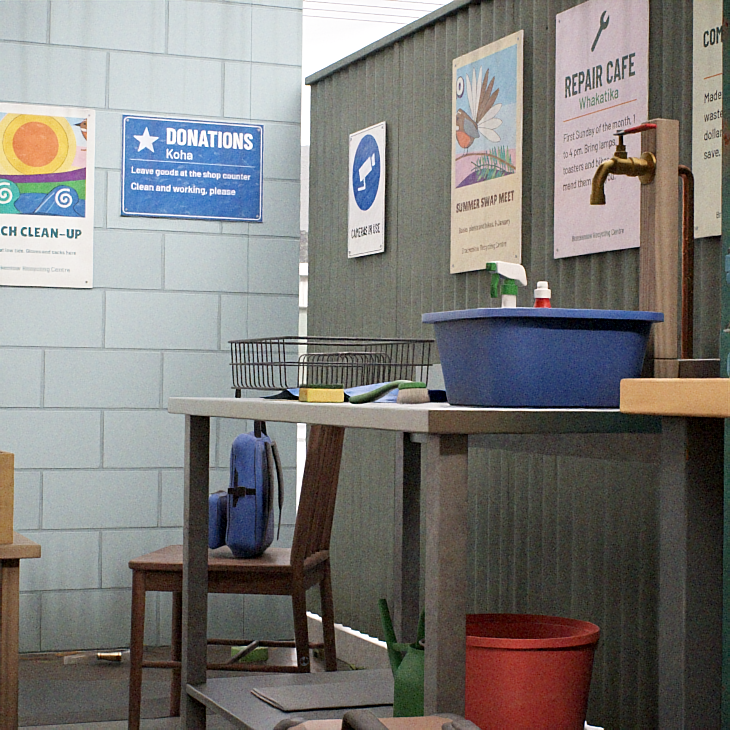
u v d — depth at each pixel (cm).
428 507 225.8
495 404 248.1
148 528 539.7
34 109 526.3
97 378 533.7
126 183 537.5
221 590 390.8
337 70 531.2
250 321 553.7
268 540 407.7
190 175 545.8
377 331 498.2
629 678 356.0
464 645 223.8
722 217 203.5
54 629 527.6
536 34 401.3
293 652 534.1
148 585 393.5
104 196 535.2
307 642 387.8
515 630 268.5
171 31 544.3
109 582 534.5
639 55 353.4
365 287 506.3
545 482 392.8
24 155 525.0
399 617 361.4
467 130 435.6
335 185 534.5
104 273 535.0
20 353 524.4
